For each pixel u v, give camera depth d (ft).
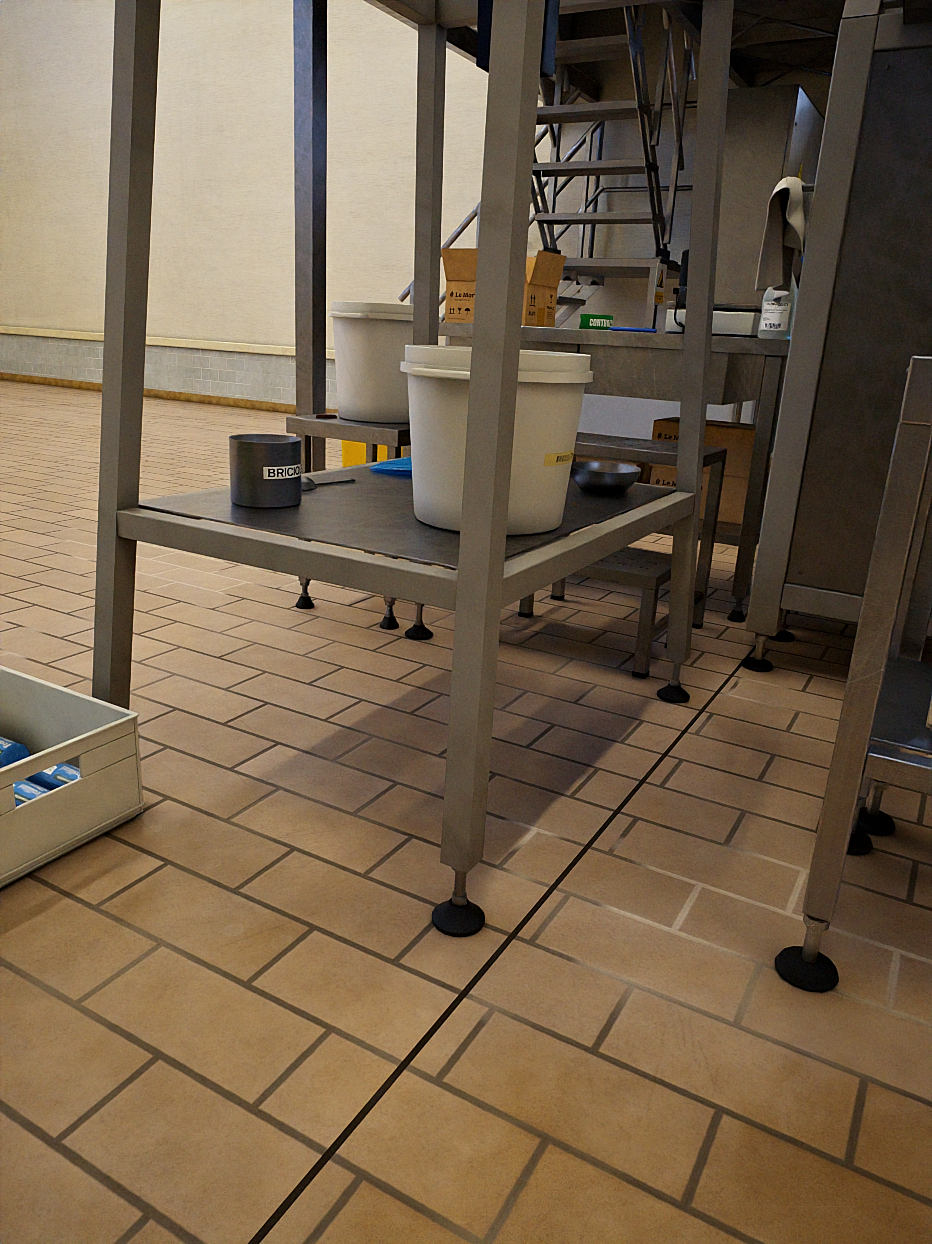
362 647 6.975
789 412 6.370
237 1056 3.047
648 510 5.075
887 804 4.995
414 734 5.533
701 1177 2.699
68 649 6.601
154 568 8.820
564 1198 2.609
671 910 3.958
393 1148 2.738
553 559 3.913
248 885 3.969
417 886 4.029
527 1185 2.643
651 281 15.813
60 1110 2.804
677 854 4.394
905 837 4.664
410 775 5.023
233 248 23.939
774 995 3.474
